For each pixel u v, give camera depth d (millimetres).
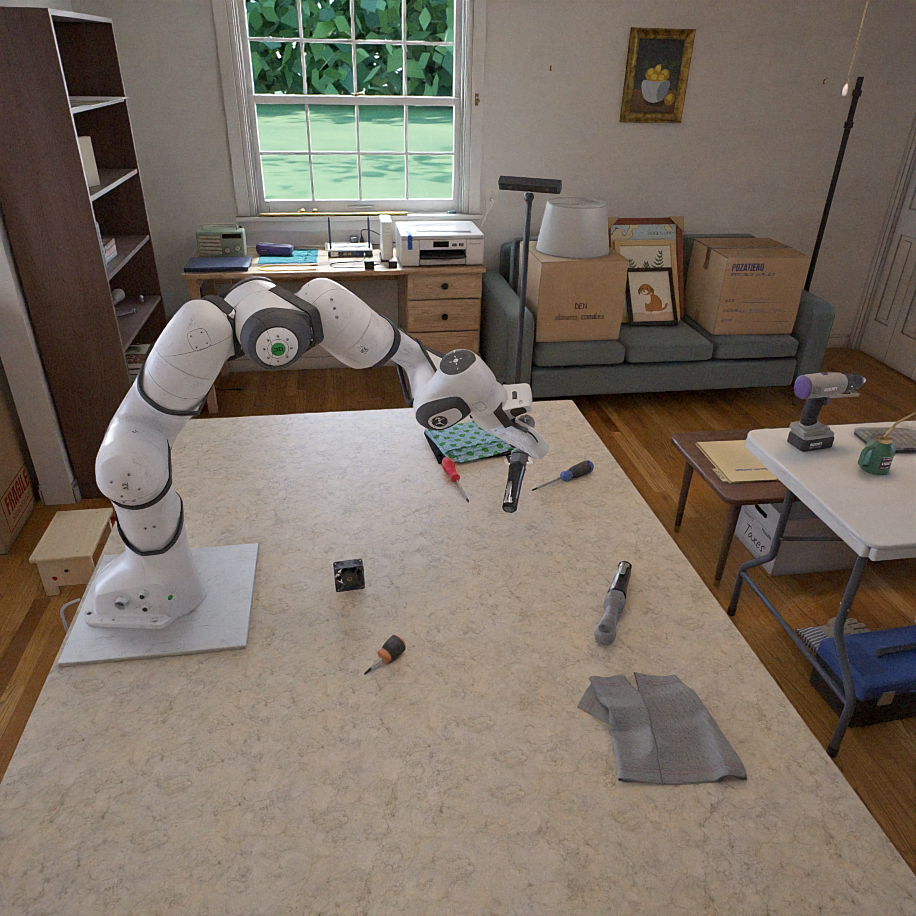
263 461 1949
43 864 977
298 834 1022
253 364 4441
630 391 3912
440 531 1678
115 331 2839
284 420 2168
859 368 4706
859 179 4487
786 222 4549
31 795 1067
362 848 1005
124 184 3294
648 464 3535
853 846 1022
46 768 1107
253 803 1062
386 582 1513
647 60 3955
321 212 4141
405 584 1508
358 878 969
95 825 1027
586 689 1267
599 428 3868
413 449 2024
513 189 1966
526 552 1614
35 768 1107
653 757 1129
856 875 986
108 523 2777
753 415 4048
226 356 1228
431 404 1429
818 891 965
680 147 4224
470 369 1389
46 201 2581
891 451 1957
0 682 2245
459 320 3904
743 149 4287
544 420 2202
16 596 2597
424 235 3698
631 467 3505
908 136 4397
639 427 3888
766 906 947
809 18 3996
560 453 2021
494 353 3905
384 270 3695
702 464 2660
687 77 4014
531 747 1158
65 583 2589
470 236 3733
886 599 2677
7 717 2129
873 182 4511
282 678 1275
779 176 4399
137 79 3645
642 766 1120
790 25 3998
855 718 2129
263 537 1644
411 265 3759
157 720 1190
